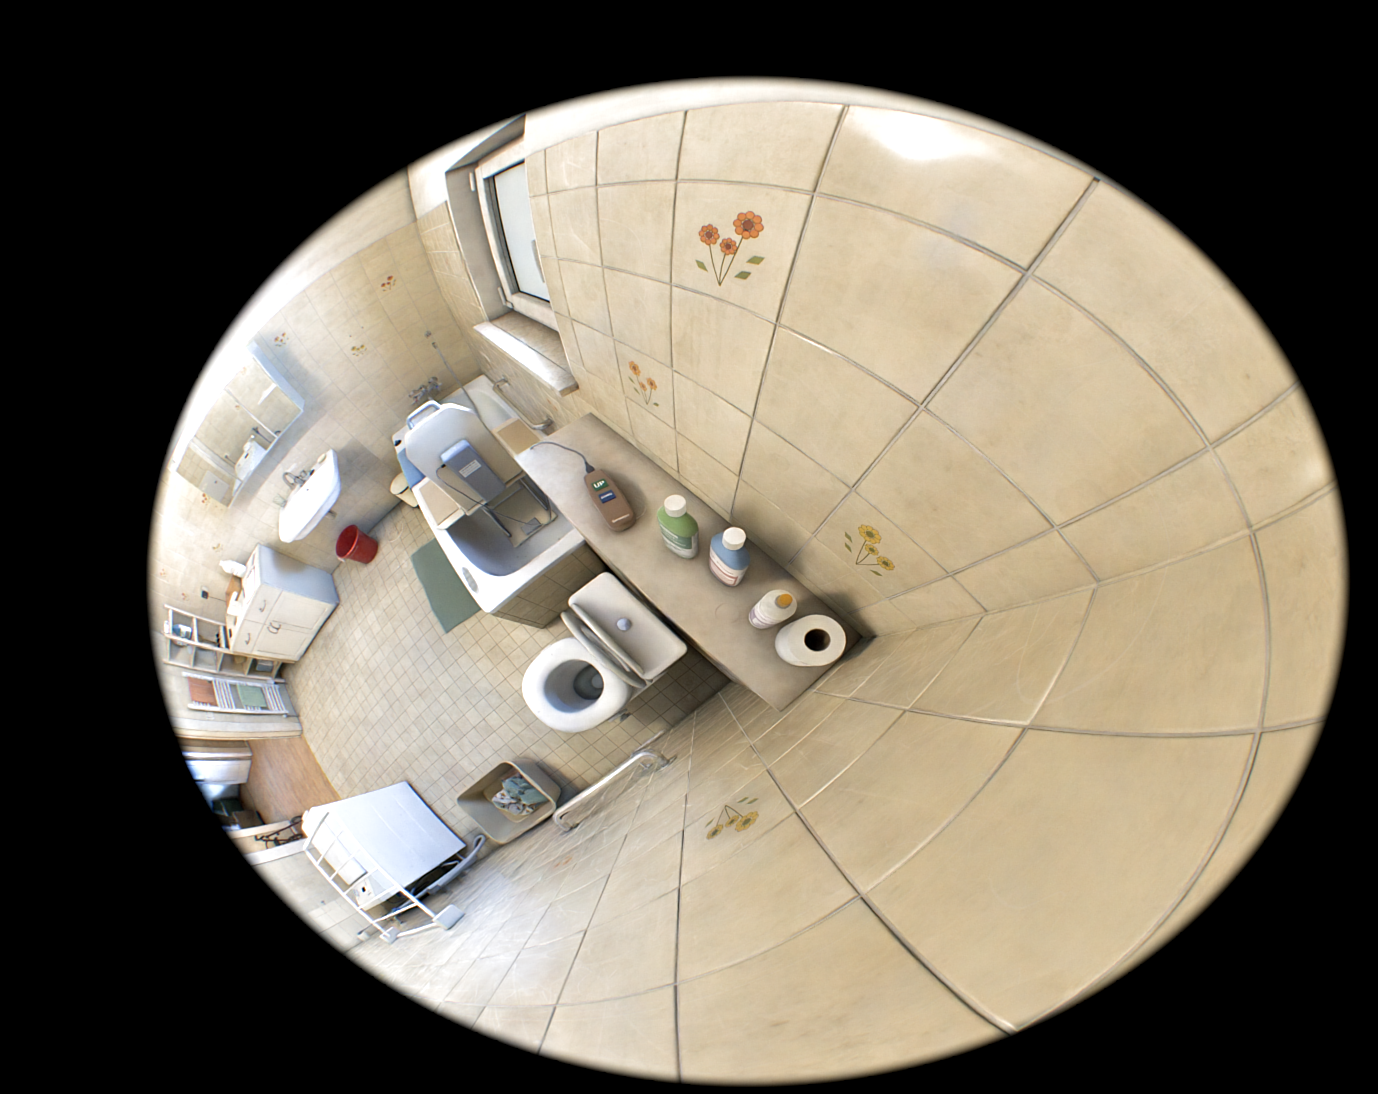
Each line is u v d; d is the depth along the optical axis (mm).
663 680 1720
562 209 180
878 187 76
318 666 1317
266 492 682
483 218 287
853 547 470
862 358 228
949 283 126
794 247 160
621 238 217
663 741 1375
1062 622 218
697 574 679
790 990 61
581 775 1504
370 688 1397
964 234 85
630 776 1060
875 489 351
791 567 677
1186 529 115
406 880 565
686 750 881
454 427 870
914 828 157
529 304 635
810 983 63
